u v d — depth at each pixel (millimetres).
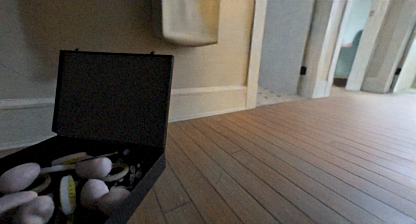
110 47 811
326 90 1980
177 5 822
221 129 970
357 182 590
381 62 2339
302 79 1915
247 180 574
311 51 1789
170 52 963
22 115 708
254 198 501
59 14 697
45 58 709
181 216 435
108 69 628
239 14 1132
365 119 1247
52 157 644
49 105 738
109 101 623
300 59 1858
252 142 835
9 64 667
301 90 1940
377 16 2256
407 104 1754
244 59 1255
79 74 650
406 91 2560
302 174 615
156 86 590
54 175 555
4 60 658
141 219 423
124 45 838
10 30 647
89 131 635
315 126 1072
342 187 562
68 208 398
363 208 488
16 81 687
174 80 1019
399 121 1234
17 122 707
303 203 491
